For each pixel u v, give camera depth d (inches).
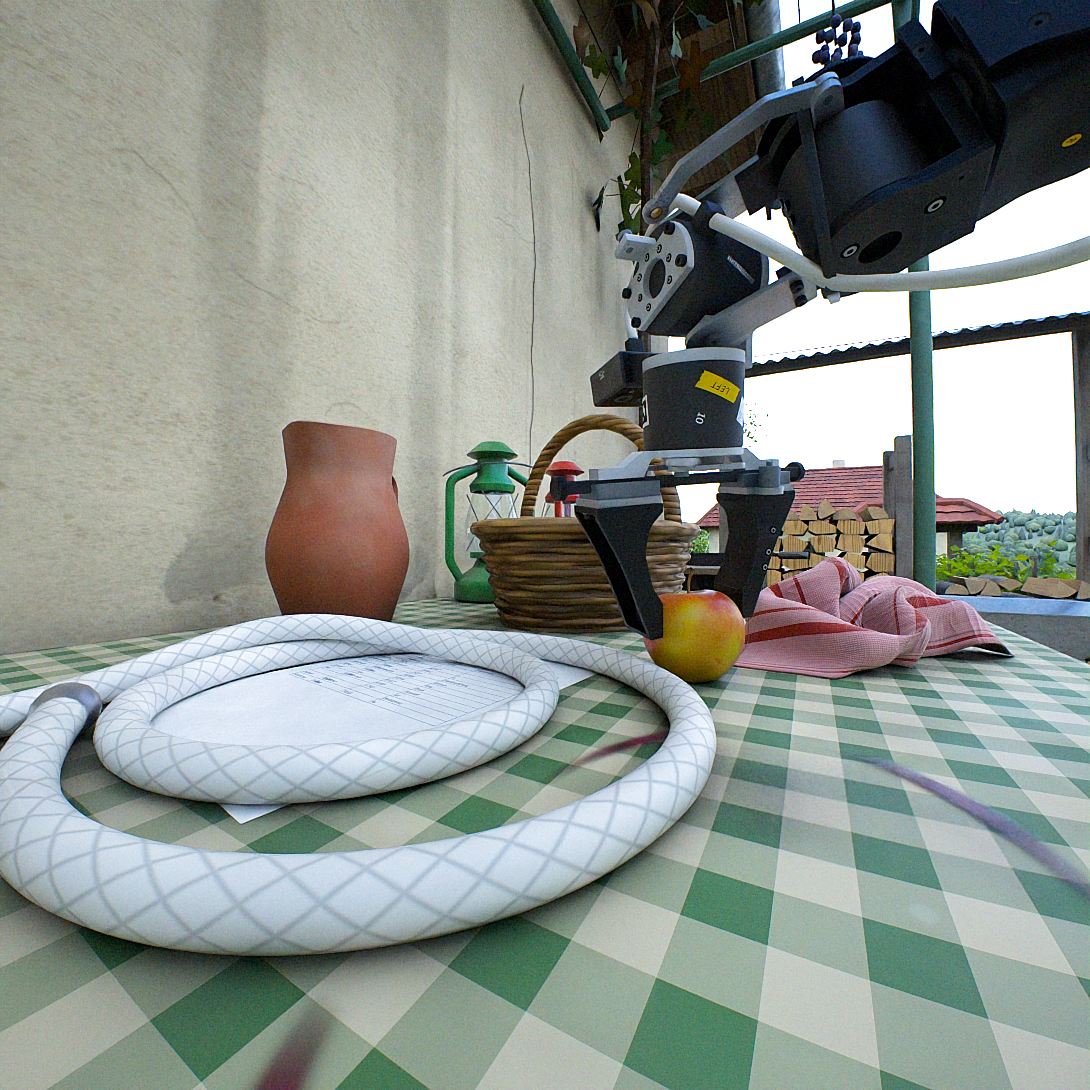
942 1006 3.06
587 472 52.99
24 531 14.58
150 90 17.21
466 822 5.40
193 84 18.51
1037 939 3.56
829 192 7.74
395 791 6.07
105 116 16.05
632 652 14.27
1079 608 72.44
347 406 25.49
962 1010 3.02
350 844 4.95
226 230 19.89
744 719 8.66
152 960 3.42
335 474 15.75
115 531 16.71
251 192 20.77
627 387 11.75
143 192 17.20
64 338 15.37
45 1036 2.78
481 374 35.95
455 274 33.24
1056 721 8.22
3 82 13.69
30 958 3.35
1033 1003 3.02
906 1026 2.93
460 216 33.67
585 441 52.53
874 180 7.27
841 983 3.28
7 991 3.06
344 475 15.86
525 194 41.46
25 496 14.60
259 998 3.16
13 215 14.12
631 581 10.04
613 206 60.41
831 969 3.40
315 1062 2.75
